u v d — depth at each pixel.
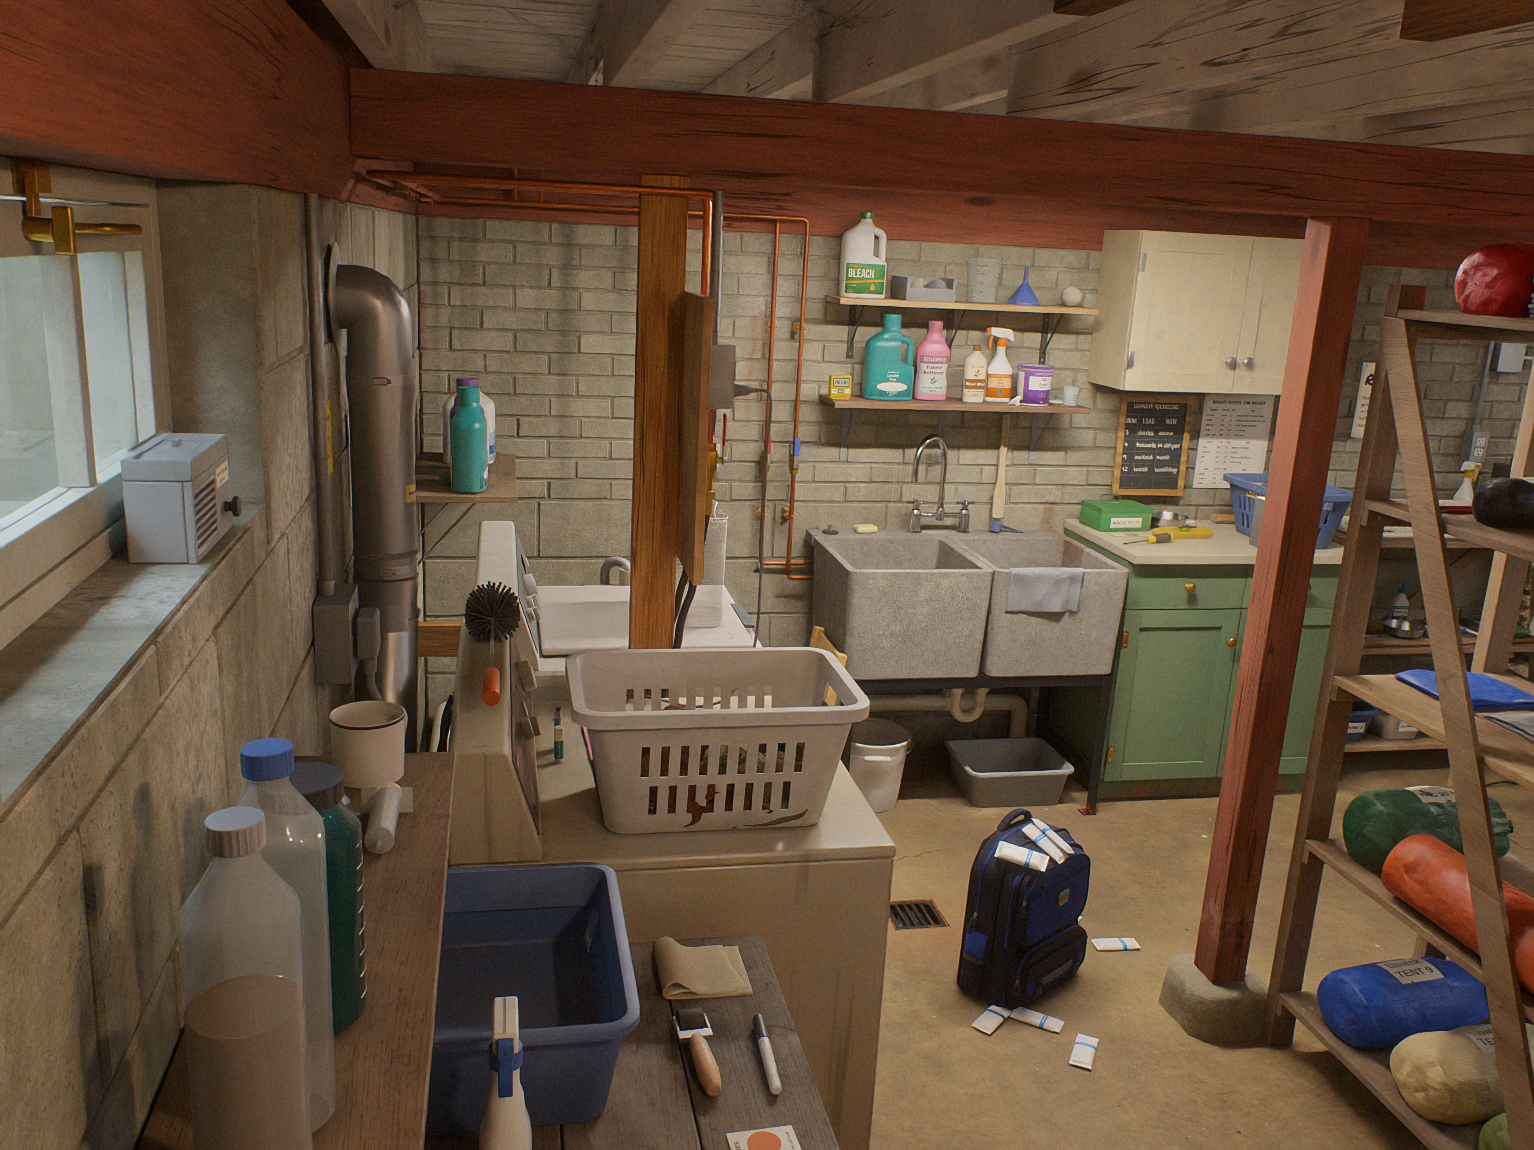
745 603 4.452
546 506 4.224
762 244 4.140
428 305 3.993
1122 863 3.936
